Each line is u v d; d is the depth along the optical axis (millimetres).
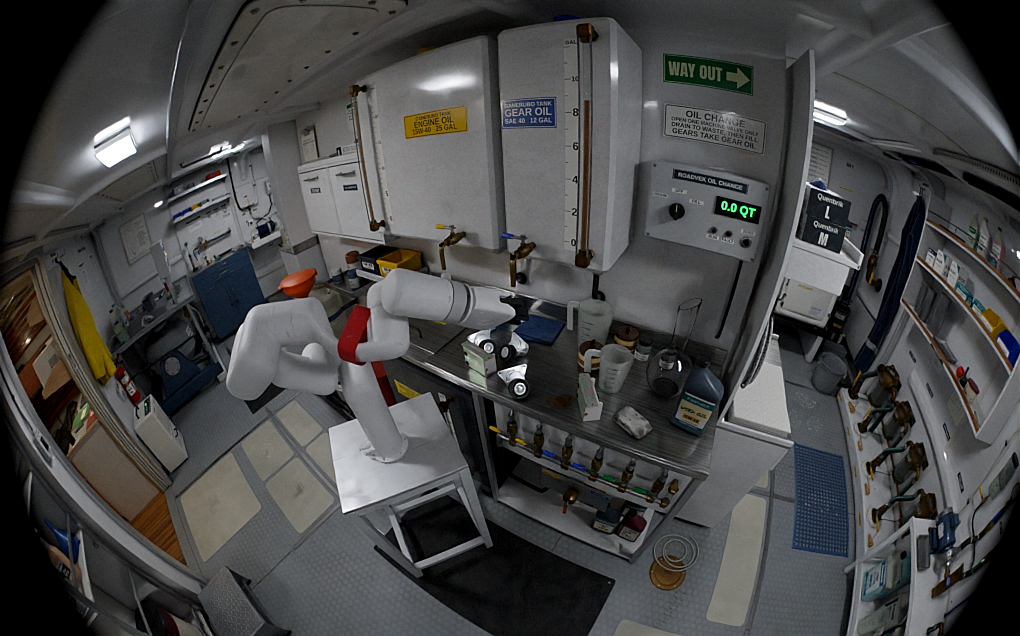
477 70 663
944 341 689
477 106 722
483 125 745
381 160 987
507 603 1063
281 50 486
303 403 2057
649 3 491
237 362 423
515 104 672
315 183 1406
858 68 326
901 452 944
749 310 916
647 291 1064
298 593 961
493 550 1284
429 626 954
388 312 490
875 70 268
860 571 619
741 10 376
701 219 753
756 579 949
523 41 570
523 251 805
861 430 1334
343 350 487
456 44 643
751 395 989
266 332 462
